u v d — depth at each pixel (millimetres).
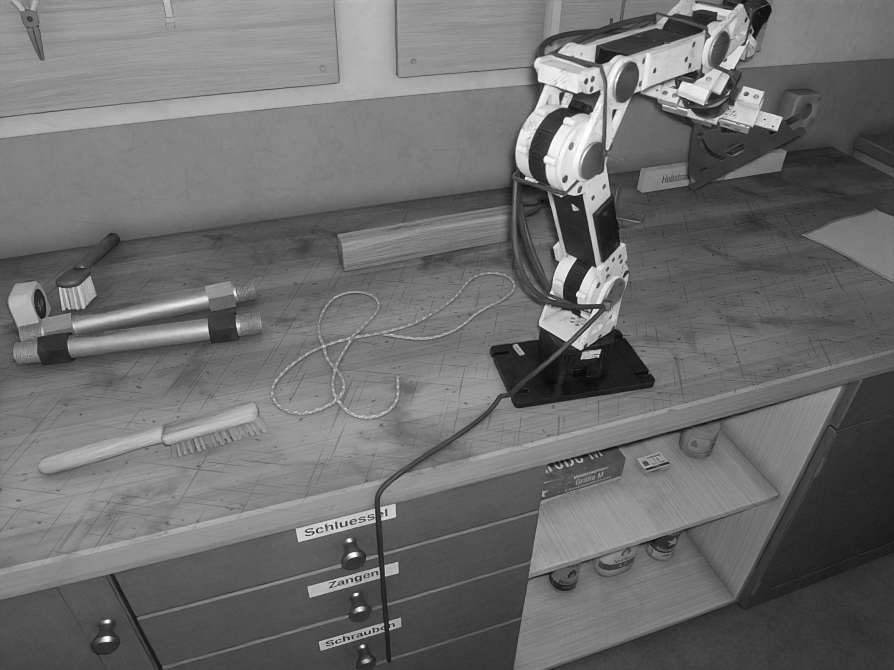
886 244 1288
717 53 765
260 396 916
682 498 1291
